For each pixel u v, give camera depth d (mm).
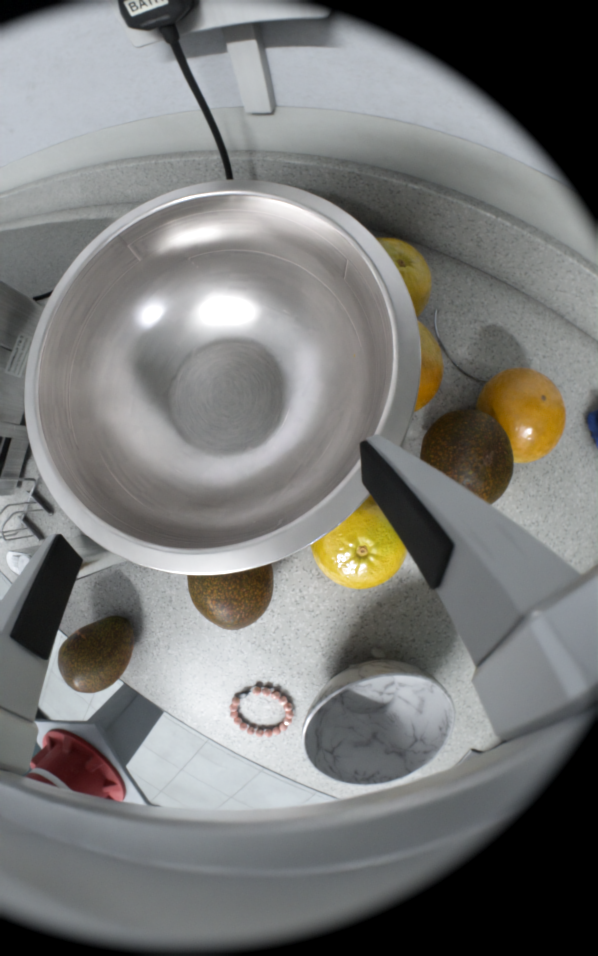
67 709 1487
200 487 265
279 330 252
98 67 134
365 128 131
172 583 296
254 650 263
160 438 293
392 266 118
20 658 52
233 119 172
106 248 195
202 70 128
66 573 74
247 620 202
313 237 156
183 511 241
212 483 266
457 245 177
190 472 278
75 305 218
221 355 284
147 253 217
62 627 353
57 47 109
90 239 361
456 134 93
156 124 200
